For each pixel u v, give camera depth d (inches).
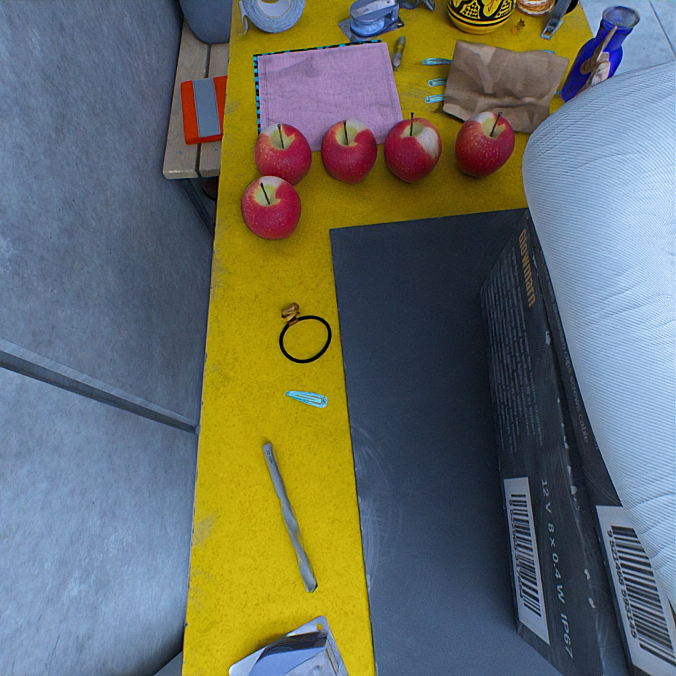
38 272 26.96
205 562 15.75
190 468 48.92
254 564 15.68
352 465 16.88
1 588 22.76
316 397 17.95
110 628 32.04
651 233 8.53
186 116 47.04
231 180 22.39
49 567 26.29
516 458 14.57
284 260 20.48
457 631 14.57
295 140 19.87
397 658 14.33
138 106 41.75
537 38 25.71
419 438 17.01
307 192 21.95
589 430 10.37
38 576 25.37
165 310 44.96
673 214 8.87
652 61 73.38
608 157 8.61
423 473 16.51
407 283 19.61
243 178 22.42
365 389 17.81
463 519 15.86
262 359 18.65
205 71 50.87
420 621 14.71
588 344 8.54
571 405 11.19
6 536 23.29
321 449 17.15
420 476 16.47
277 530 16.09
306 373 18.35
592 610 9.73
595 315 8.46
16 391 24.62
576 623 10.43
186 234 52.14
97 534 31.21
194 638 14.88
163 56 48.50
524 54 21.70
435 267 19.87
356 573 15.48
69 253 30.07
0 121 24.69
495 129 19.89
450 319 18.88
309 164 20.69
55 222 28.82
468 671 14.14
